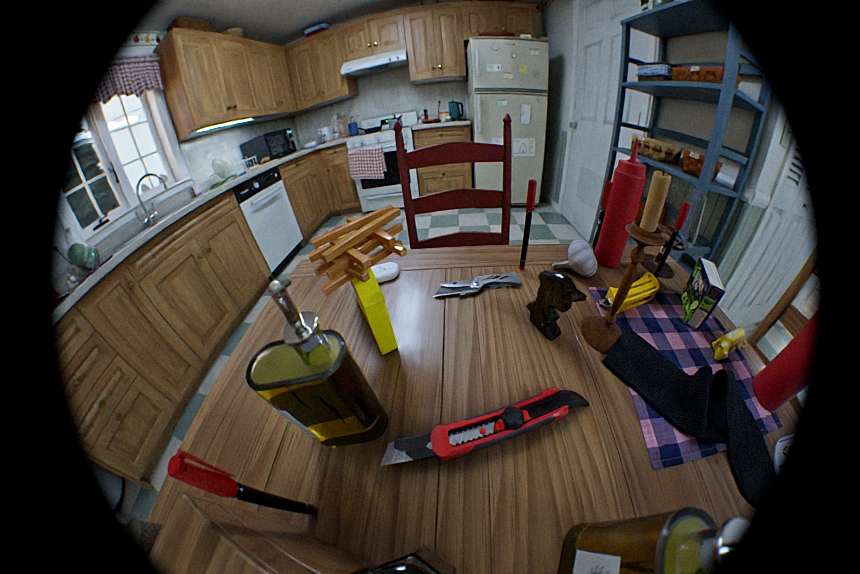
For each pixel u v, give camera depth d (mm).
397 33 1725
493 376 228
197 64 848
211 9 705
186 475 52
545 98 1725
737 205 455
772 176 306
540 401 188
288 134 1969
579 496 129
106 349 438
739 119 347
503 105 1820
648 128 827
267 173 1596
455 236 772
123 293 552
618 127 862
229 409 204
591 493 127
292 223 2002
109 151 549
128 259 576
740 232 473
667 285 289
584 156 1645
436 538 123
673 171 582
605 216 316
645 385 180
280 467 162
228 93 1217
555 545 106
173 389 777
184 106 904
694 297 215
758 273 572
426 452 167
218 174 1414
